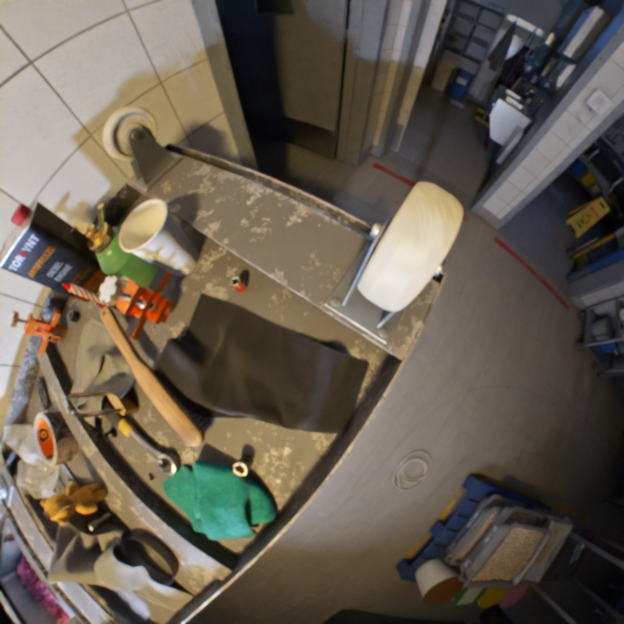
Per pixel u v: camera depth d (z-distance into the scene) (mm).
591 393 1131
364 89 986
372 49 705
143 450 224
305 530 938
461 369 1232
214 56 289
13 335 196
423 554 770
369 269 126
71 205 252
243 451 236
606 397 1100
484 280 1406
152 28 139
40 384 217
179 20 159
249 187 281
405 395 1191
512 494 841
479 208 1508
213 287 294
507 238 1534
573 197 1911
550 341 1283
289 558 859
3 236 132
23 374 194
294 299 292
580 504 777
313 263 249
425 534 909
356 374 266
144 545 165
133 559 140
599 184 1752
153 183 286
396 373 218
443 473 1045
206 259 306
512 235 1547
